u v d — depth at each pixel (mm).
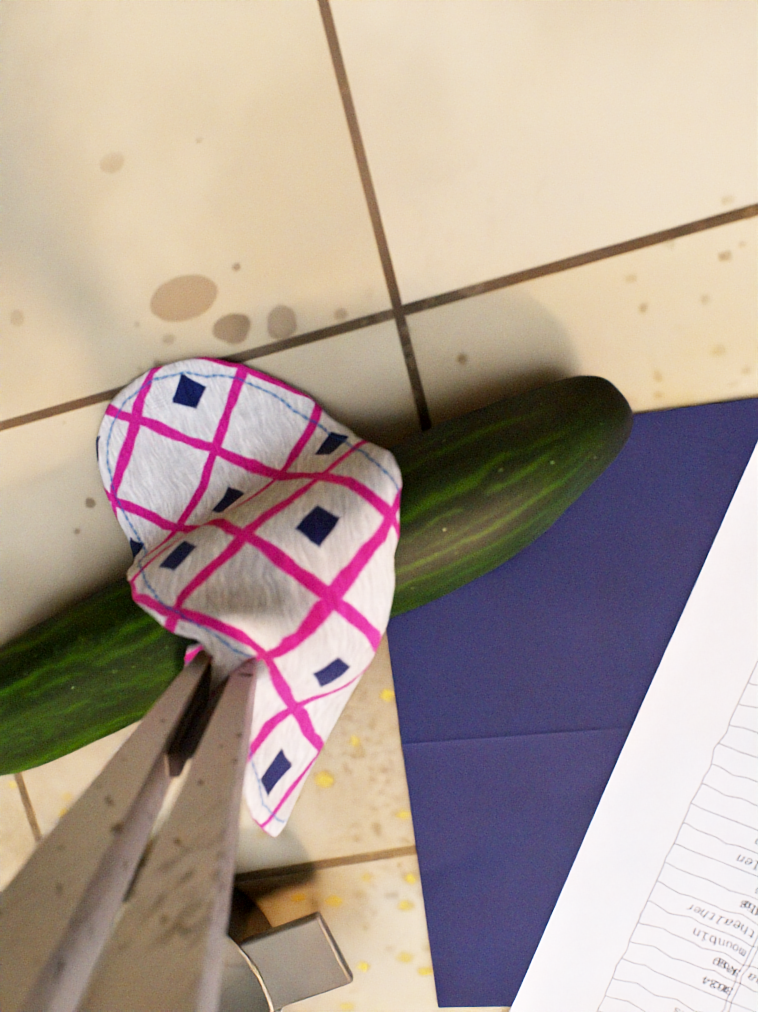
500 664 181
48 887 77
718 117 158
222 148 174
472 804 187
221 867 81
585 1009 191
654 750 178
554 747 182
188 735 110
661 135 160
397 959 198
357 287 174
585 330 168
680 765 178
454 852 190
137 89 174
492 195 167
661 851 182
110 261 181
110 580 194
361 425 179
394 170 169
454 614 181
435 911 193
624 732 179
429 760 187
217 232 177
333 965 179
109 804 90
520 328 170
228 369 178
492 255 169
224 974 204
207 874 79
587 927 187
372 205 171
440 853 191
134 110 175
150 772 98
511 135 164
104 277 182
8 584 198
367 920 198
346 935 199
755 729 174
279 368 179
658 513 171
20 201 182
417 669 184
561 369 170
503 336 171
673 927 184
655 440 168
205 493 182
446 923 193
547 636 178
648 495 170
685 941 184
